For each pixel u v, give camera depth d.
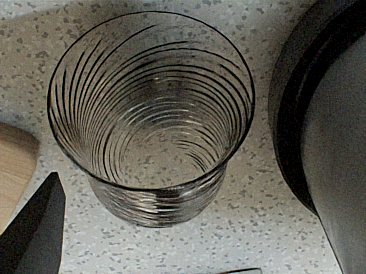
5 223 0.431
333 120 0.340
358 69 0.336
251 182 0.442
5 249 0.165
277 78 0.384
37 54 0.386
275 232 0.467
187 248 0.473
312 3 0.374
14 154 0.401
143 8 0.372
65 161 0.428
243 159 0.432
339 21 0.359
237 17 0.377
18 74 0.392
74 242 0.466
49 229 0.176
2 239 0.167
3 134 0.401
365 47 0.341
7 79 0.394
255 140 0.424
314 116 0.358
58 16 0.373
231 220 0.460
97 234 0.463
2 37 0.379
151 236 0.466
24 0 0.367
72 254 0.473
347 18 0.361
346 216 0.318
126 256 0.475
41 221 0.171
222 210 0.455
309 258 0.482
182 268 0.484
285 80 0.374
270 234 0.468
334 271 0.490
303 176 0.418
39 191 0.179
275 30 0.382
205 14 0.375
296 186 0.416
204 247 0.473
